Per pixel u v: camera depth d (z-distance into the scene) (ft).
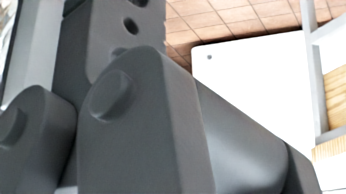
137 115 0.205
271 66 10.521
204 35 10.921
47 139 0.248
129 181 0.192
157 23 0.340
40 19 0.311
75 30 0.306
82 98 0.270
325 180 9.791
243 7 9.951
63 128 0.253
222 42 11.240
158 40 0.333
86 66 0.281
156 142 0.192
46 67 0.299
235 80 10.648
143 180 0.187
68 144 0.254
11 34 0.324
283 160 0.239
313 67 4.609
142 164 0.191
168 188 0.178
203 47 10.969
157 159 0.187
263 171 0.231
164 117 0.195
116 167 0.200
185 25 10.504
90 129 0.220
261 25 10.618
